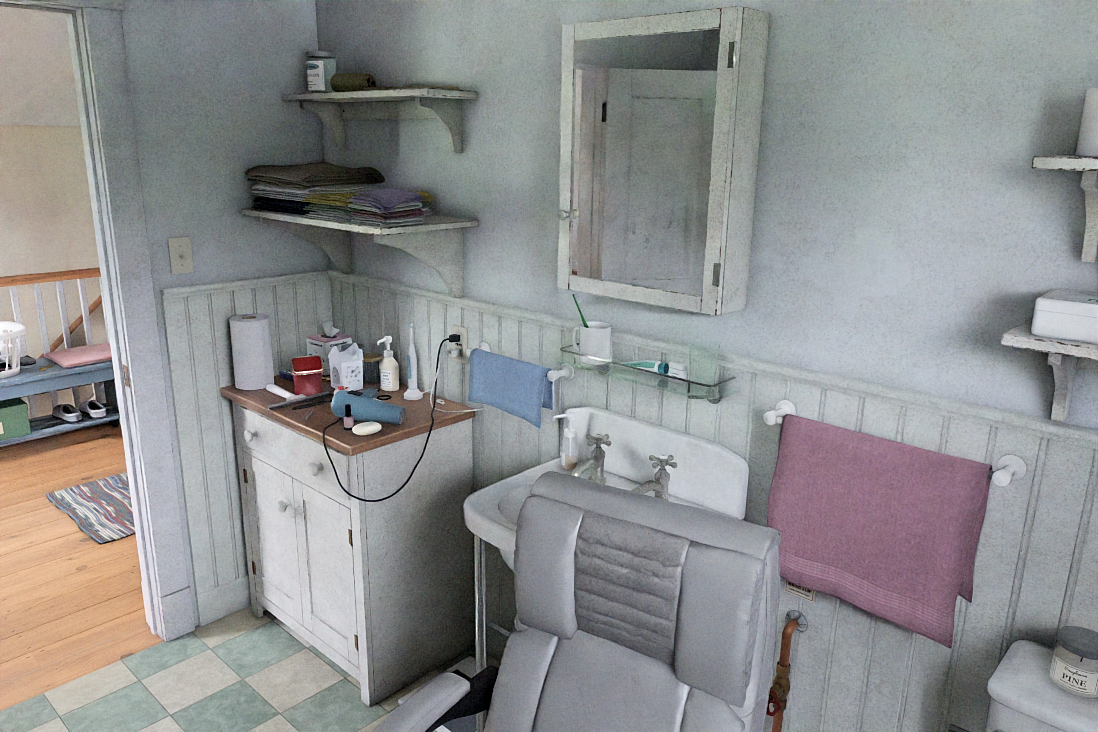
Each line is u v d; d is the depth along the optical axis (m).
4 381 4.034
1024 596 1.520
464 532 2.600
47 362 4.369
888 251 1.583
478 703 1.505
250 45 2.583
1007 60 1.386
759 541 1.274
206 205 2.578
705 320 1.899
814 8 1.592
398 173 2.583
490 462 2.522
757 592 1.262
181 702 2.452
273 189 2.498
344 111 2.693
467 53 2.271
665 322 1.979
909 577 1.574
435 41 2.351
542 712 1.430
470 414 2.492
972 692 1.621
